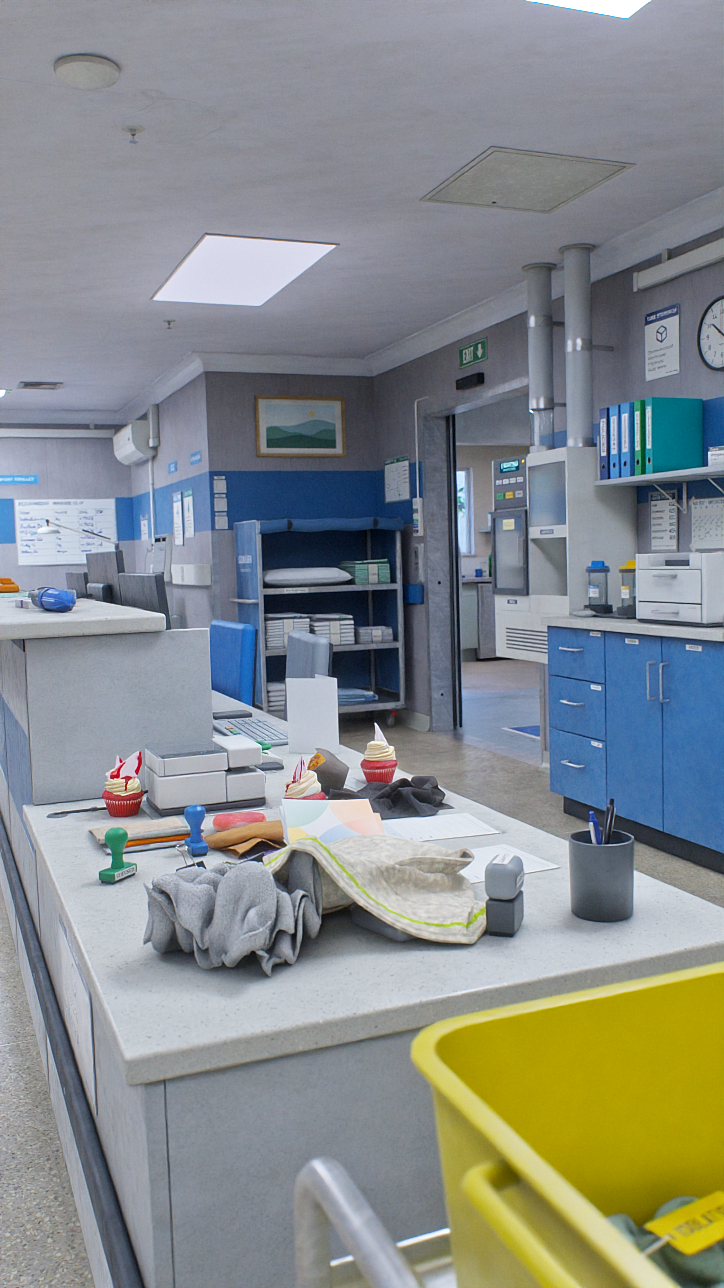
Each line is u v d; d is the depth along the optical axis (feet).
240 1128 3.577
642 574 14.012
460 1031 2.228
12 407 31.704
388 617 25.158
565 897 4.774
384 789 6.553
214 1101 3.538
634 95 11.058
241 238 15.554
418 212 14.691
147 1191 3.512
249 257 16.556
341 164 12.788
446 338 22.188
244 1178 3.592
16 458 32.487
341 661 25.896
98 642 6.992
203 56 9.910
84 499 33.267
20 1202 6.752
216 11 9.096
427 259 17.074
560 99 11.108
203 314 20.437
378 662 25.863
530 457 17.109
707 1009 2.456
